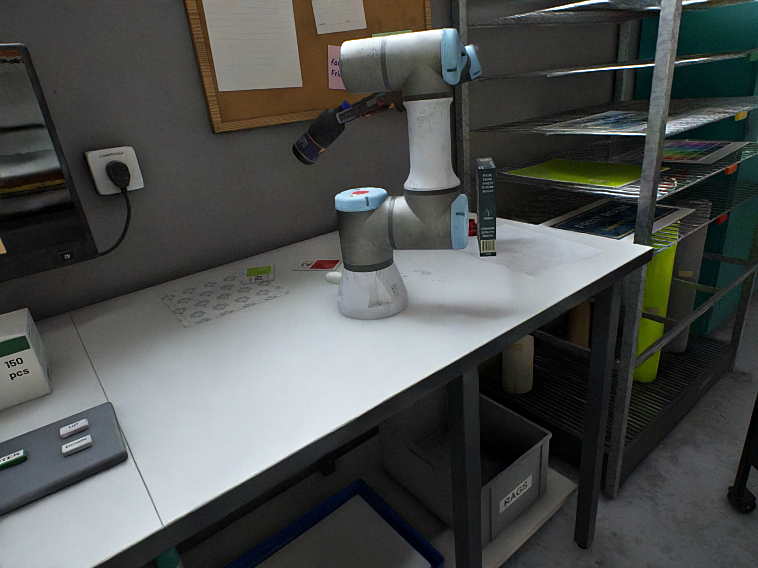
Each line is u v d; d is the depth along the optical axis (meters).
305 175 1.252
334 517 1.306
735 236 2.127
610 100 2.062
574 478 1.594
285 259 1.155
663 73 1.023
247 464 0.530
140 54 0.957
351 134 1.306
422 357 0.697
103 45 0.916
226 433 0.582
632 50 2.069
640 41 2.065
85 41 0.898
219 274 1.102
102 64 0.923
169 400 0.657
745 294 1.894
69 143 0.923
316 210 1.299
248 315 0.884
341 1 1.177
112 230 1.006
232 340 0.800
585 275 0.907
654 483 1.545
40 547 0.454
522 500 1.256
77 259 0.818
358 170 1.351
